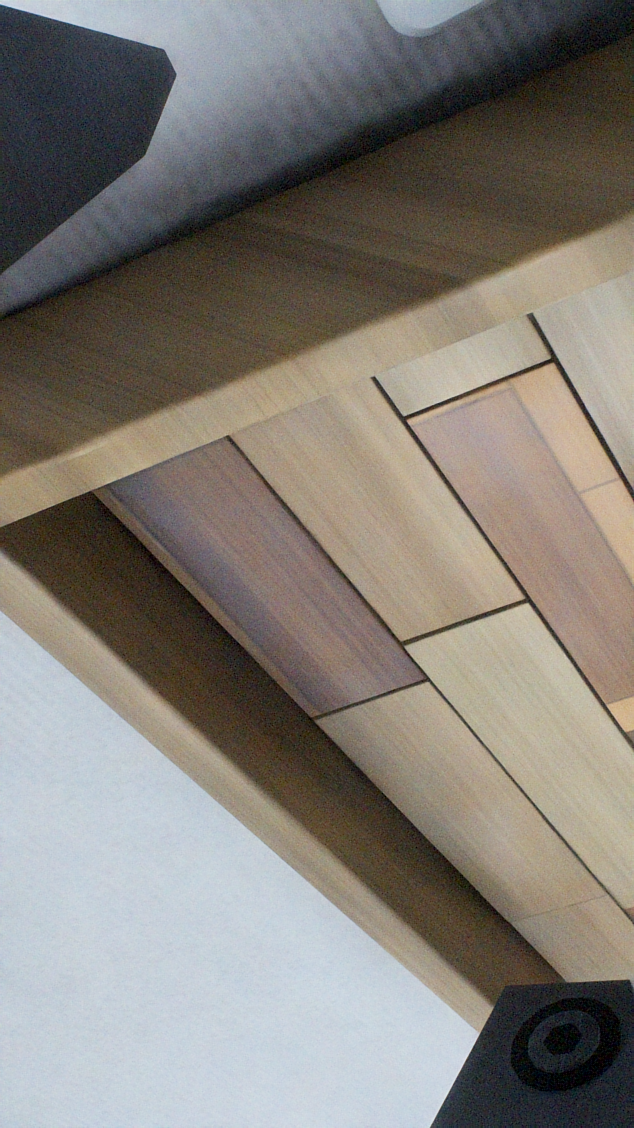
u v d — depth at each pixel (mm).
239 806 363
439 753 412
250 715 368
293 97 283
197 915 477
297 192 285
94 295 297
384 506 340
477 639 376
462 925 448
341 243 272
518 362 311
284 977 511
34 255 300
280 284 273
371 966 513
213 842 450
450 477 334
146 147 78
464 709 397
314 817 381
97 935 478
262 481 333
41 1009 505
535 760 416
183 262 290
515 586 363
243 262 281
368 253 267
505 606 369
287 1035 539
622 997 121
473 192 263
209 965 499
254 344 268
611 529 349
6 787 419
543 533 349
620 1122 112
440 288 254
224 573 354
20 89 62
